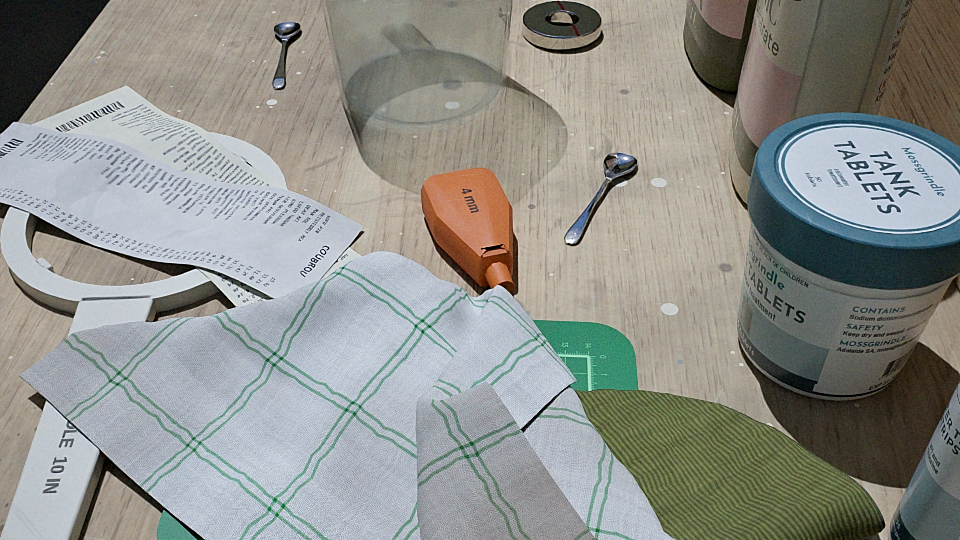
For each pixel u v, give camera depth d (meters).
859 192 0.349
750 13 0.535
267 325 0.398
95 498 0.362
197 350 0.395
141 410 0.381
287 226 0.469
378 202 0.497
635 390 0.393
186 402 0.384
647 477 0.357
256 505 0.350
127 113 0.562
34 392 0.402
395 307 0.397
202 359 0.394
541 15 0.629
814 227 0.335
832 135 0.377
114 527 0.352
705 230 0.477
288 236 0.465
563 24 0.640
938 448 0.304
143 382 0.388
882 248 0.326
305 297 0.399
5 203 0.483
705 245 0.469
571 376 0.382
